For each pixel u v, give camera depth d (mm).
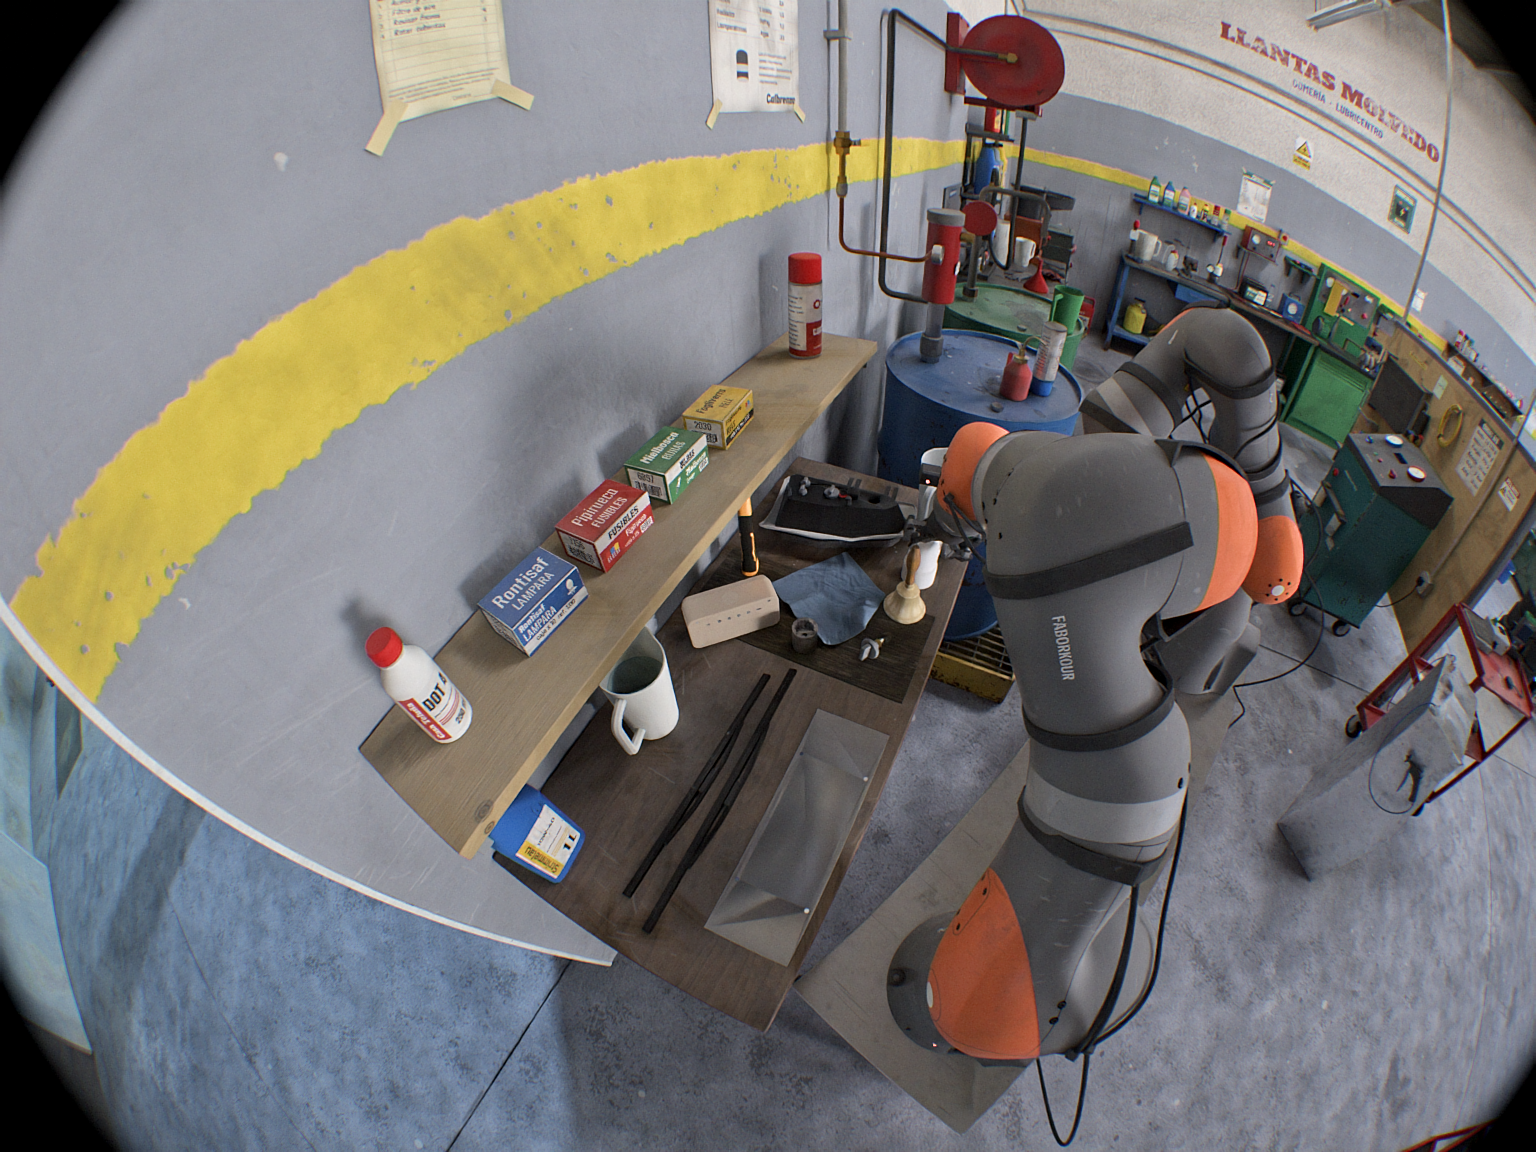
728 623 961
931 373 1389
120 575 178
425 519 480
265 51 111
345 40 167
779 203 874
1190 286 3225
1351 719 1529
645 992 1212
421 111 276
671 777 816
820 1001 658
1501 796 947
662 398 797
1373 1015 682
